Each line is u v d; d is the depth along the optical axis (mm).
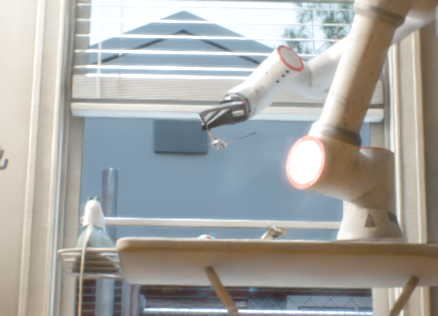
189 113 3181
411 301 3007
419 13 2677
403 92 3171
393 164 2756
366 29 2619
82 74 3239
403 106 3159
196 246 2606
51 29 3205
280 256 2639
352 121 2634
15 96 3161
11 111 3149
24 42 3206
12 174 3099
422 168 3101
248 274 2816
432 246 2630
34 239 3035
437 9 1719
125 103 3237
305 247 2609
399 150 3121
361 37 2623
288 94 3206
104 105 3174
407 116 3150
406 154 3120
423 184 3088
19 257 3035
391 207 2712
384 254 2614
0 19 3225
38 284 3003
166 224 3148
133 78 3200
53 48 3190
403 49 3206
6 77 3176
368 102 2649
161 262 2710
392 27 2629
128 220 3149
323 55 2919
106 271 2859
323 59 2913
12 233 3053
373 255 2618
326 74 2915
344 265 2713
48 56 3181
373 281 2870
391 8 2602
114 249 2638
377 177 2705
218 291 2721
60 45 3191
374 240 2648
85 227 2728
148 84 3197
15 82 3173
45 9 3216
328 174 2615
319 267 2736
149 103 3239
